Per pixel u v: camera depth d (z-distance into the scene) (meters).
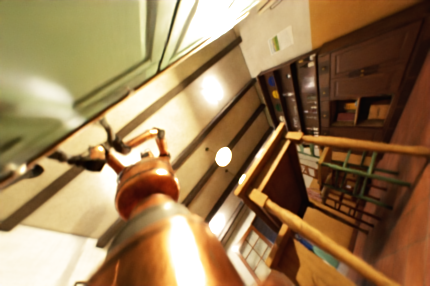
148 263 0.215
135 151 1.812
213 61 2.208
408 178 0.731
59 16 0.118
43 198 1.281
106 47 0.197
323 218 2.843
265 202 0.784
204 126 2.470
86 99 0.299
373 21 1.400
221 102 2.625
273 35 2.117
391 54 1.245
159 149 1.010
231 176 3.273
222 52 2.289
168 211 0.400
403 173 0.840
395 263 0.590
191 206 2.632
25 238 1.236
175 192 0.717
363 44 1.312
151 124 1.877
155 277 0.195
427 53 1.119
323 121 2.245
